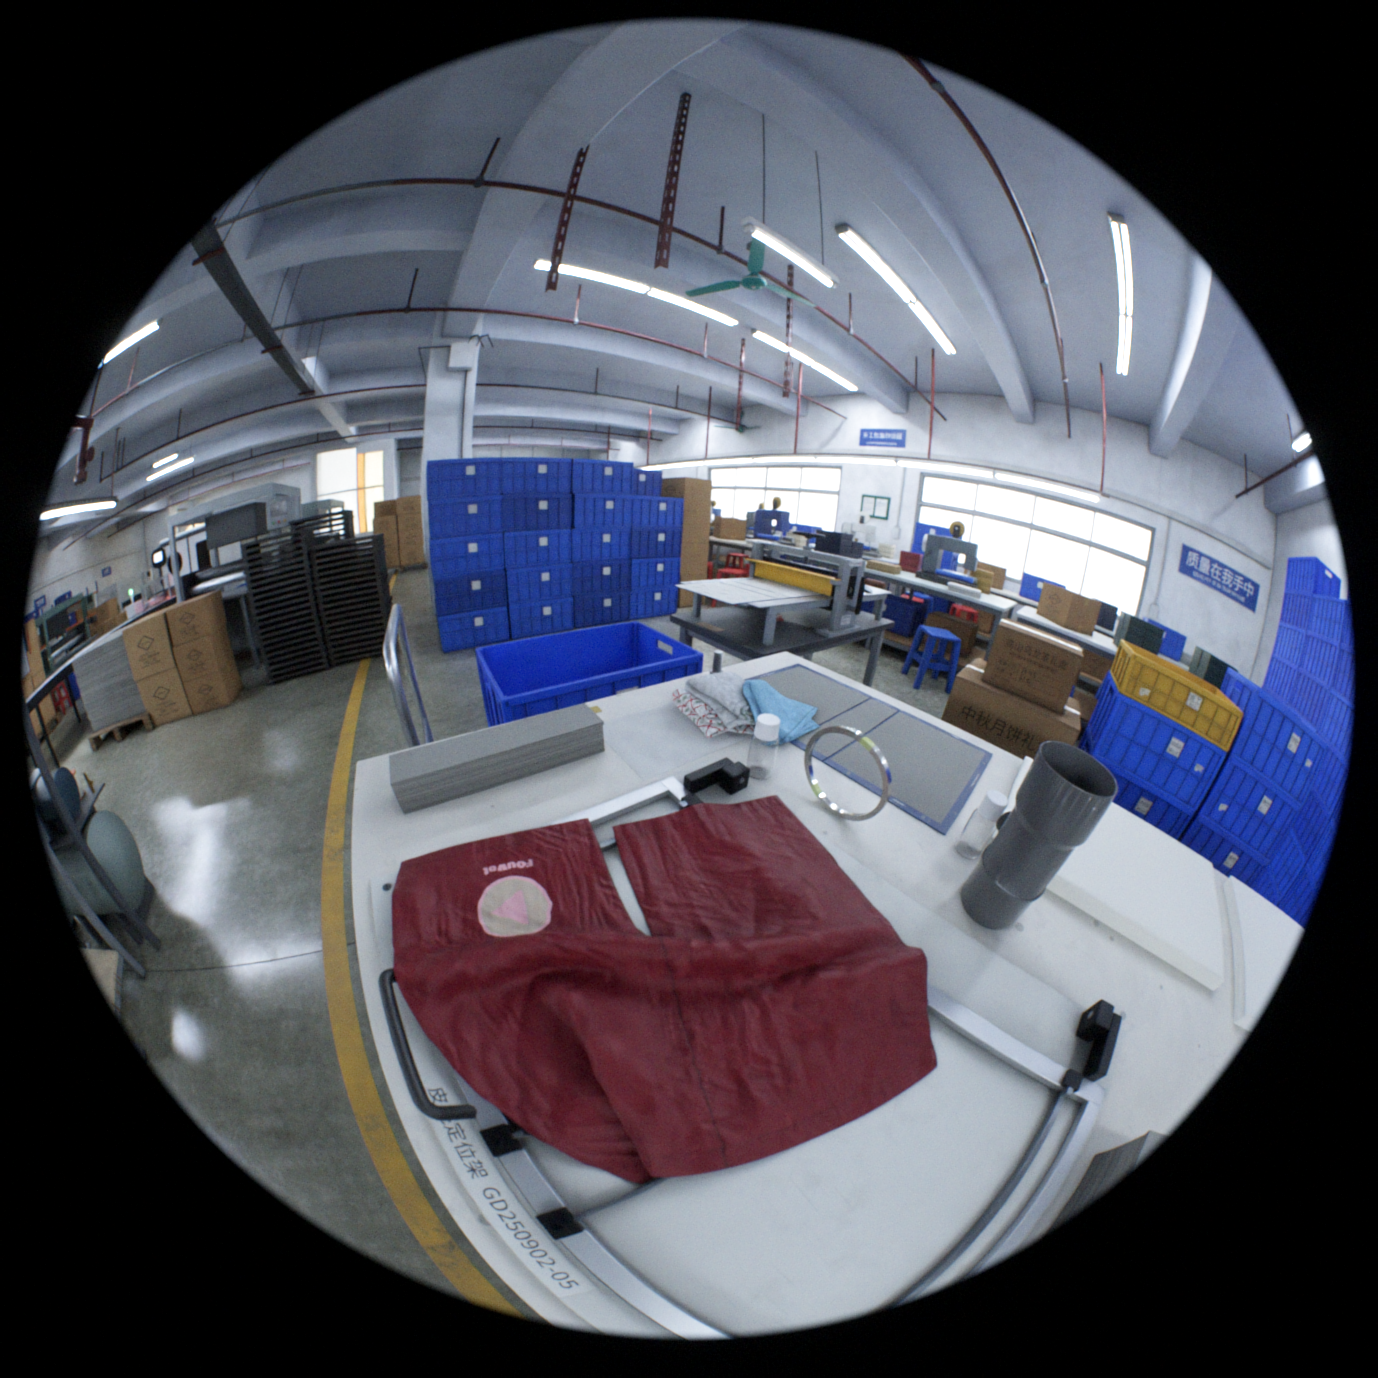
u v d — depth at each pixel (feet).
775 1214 0.243
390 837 1.186
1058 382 7.845
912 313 7.981
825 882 1.165
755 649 3.997
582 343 11.924
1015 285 4.241
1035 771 0.856
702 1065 0.611
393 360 11.102
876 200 2.856
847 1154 0.369
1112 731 2.925
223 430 8.604
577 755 1.796
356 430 18.500
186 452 7.274
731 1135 0.439
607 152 2.647
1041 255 2.577
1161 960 0.463
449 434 10.474
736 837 1.317
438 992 0.641
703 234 5.948
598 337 12.140
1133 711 2.677
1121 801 2.818
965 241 3.583
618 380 19.377
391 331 7.472
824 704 2.488
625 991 0.806
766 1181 0.333
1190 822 1.893
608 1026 0.670
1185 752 2.031
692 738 2.054
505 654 3.842
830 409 17.509
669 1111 0.479
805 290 8.336
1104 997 0.501
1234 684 1.553
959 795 1.628
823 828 1.475
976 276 4.260
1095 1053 0.311
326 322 5.621
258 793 3.687
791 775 1.800
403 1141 0.894
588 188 3.821
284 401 8.790
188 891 1.637
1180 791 2.060
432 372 9.007
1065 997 0.567
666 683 2.658
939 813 1.519
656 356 13.948
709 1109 0.499
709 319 11.386
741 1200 0.289
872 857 1.319
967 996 0.707
